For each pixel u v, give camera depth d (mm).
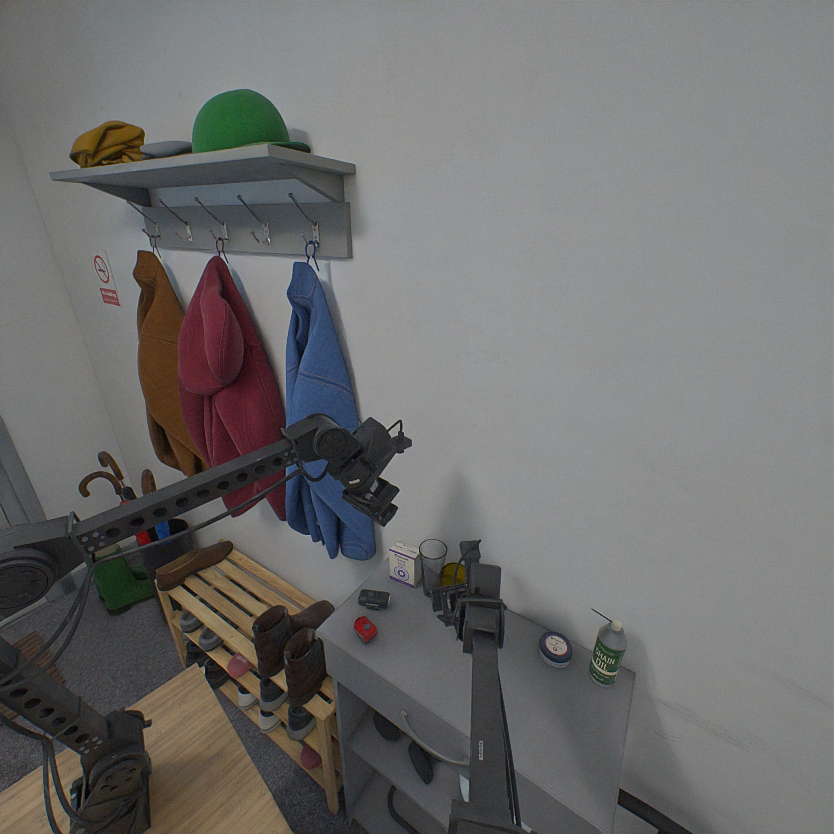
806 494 601
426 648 883
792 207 510
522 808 734
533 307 723
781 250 528
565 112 602
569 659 849
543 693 802
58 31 1202
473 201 717
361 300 929
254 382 1114
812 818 765
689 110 531
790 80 477
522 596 967
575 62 577
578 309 683
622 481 742
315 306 922
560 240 663
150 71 1051
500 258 725
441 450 950
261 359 1127
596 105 580
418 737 852
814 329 536
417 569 1025
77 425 1964
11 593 454
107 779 603
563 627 931
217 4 871
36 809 701
